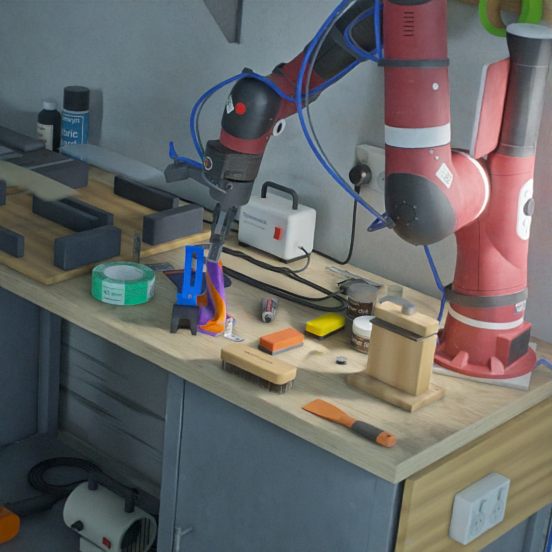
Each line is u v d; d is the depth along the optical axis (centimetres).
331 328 244.6
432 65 206.0
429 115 208.2
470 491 219.0
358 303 250.7
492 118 218.3
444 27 206.1
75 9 324.9
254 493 230.2
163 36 306.4
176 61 305.4
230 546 237.7
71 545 309.2
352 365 234.1
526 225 228.7
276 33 283.3
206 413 234.0
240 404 222.2
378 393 222.5
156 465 343.2
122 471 351.5
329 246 286.6
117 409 348.9
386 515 210.4
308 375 228.6
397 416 217.2
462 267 233.4
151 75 312.0
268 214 277.3
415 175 210.9
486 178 225.7
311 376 228.3
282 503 226.0
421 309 261.4
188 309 240.2
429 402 222.3
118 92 321.1
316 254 285.1
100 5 318.5
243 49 290.6
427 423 215.8
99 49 322.2
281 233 276.0
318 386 224.9
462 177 219.0
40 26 335.3
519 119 221.1
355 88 272.3
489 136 219.5
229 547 237.9
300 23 278.2
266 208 277.8
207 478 237.7
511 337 232.2
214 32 295.3
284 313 253.2
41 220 284.7
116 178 303.8
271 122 227.2
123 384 344.9
